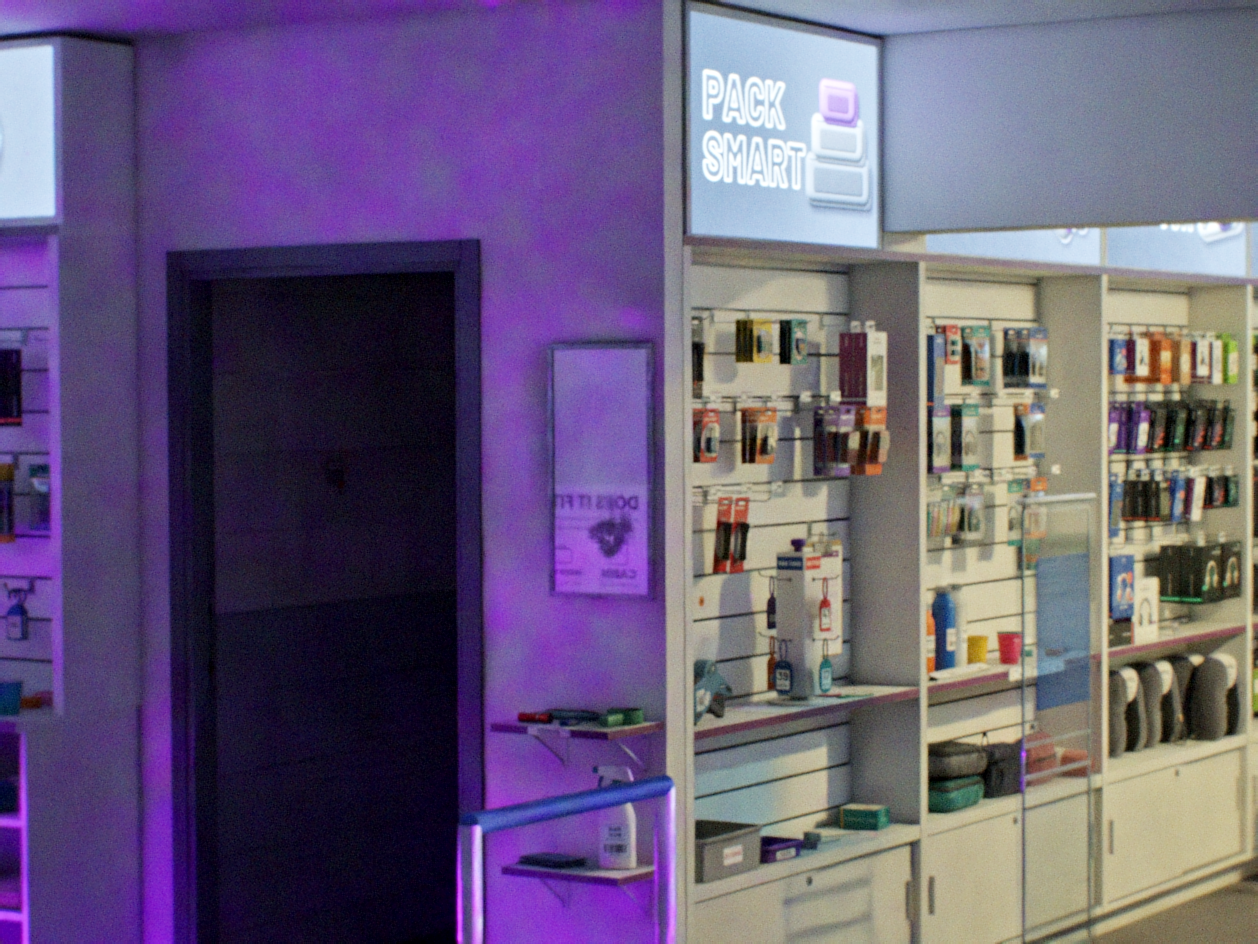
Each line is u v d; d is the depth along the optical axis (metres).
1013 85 7.747
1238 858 10.231
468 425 7.359
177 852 7.923
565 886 7.249
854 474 8.284
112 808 7.902
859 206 7.874
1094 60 7.620
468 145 7.349
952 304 8.818
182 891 7.918
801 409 8.022
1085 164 7.642
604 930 7.195
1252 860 10.509
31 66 7.761
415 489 8.971
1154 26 7.528
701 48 7.187
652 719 7.102
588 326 7.170
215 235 7.804
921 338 8.169
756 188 7.417
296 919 8.516
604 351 7.132
